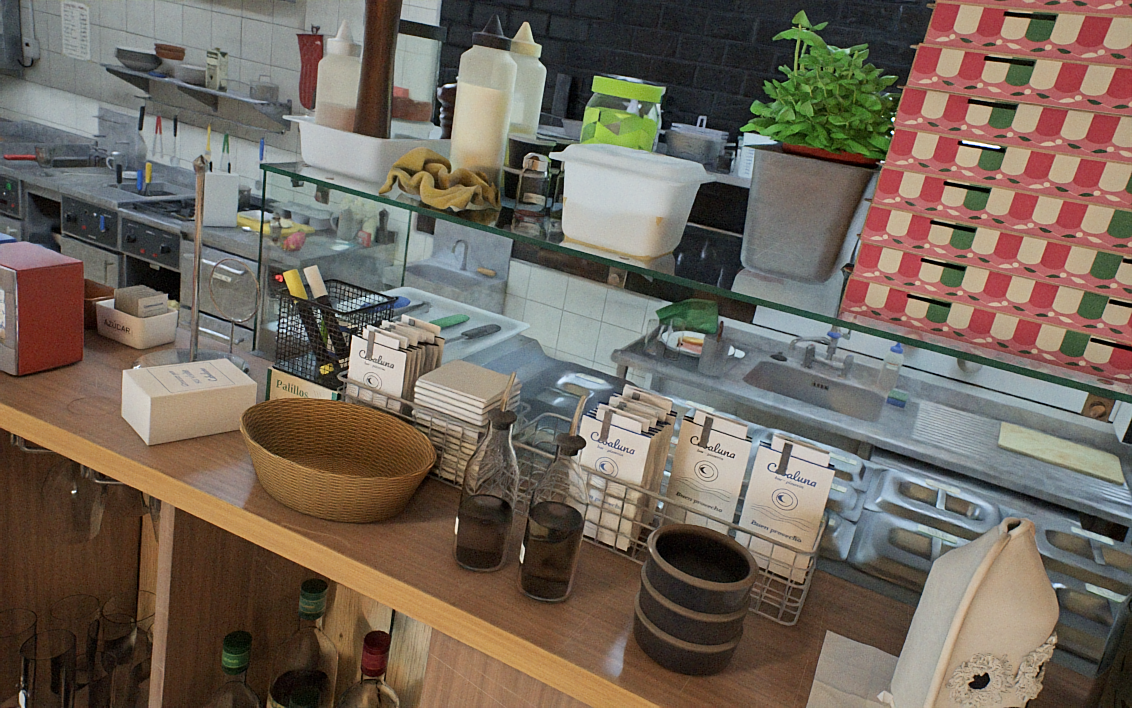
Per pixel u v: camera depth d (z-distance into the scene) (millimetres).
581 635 783
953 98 865
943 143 875
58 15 5065
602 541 931
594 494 920
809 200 1014
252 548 1077
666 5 3556
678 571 733
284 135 4552
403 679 1239
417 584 813
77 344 1141
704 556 814
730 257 1148
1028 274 865
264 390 1167
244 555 1067
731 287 972
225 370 1062
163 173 4952
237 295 3986
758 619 856
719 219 3637
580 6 3714
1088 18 807
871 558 998
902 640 868
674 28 3558
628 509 909
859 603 917
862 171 985
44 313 1088
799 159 1005
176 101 4825
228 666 1014
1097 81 811
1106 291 840
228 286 3998
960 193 877
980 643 676
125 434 995
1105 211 830
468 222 1085
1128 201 822
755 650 808
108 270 4318
